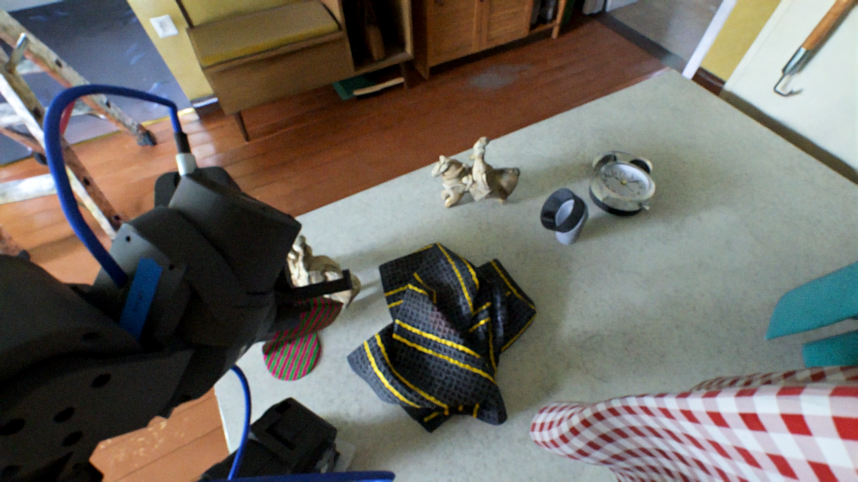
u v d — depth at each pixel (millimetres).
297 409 404
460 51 2240
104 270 177
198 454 1192
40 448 129
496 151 816
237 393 541
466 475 486
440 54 2196
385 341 554
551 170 785
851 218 718
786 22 820
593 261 664
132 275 172
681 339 586
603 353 574
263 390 543
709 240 689
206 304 179
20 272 145
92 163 1897
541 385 548
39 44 1393
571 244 684
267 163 1900
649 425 212
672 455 217
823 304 457
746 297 626
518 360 568
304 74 1833
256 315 201
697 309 614
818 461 122
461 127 2055
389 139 2000
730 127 861
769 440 137
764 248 680
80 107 1676
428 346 556
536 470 489
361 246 680
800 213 724
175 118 256
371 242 685
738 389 151
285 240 202
